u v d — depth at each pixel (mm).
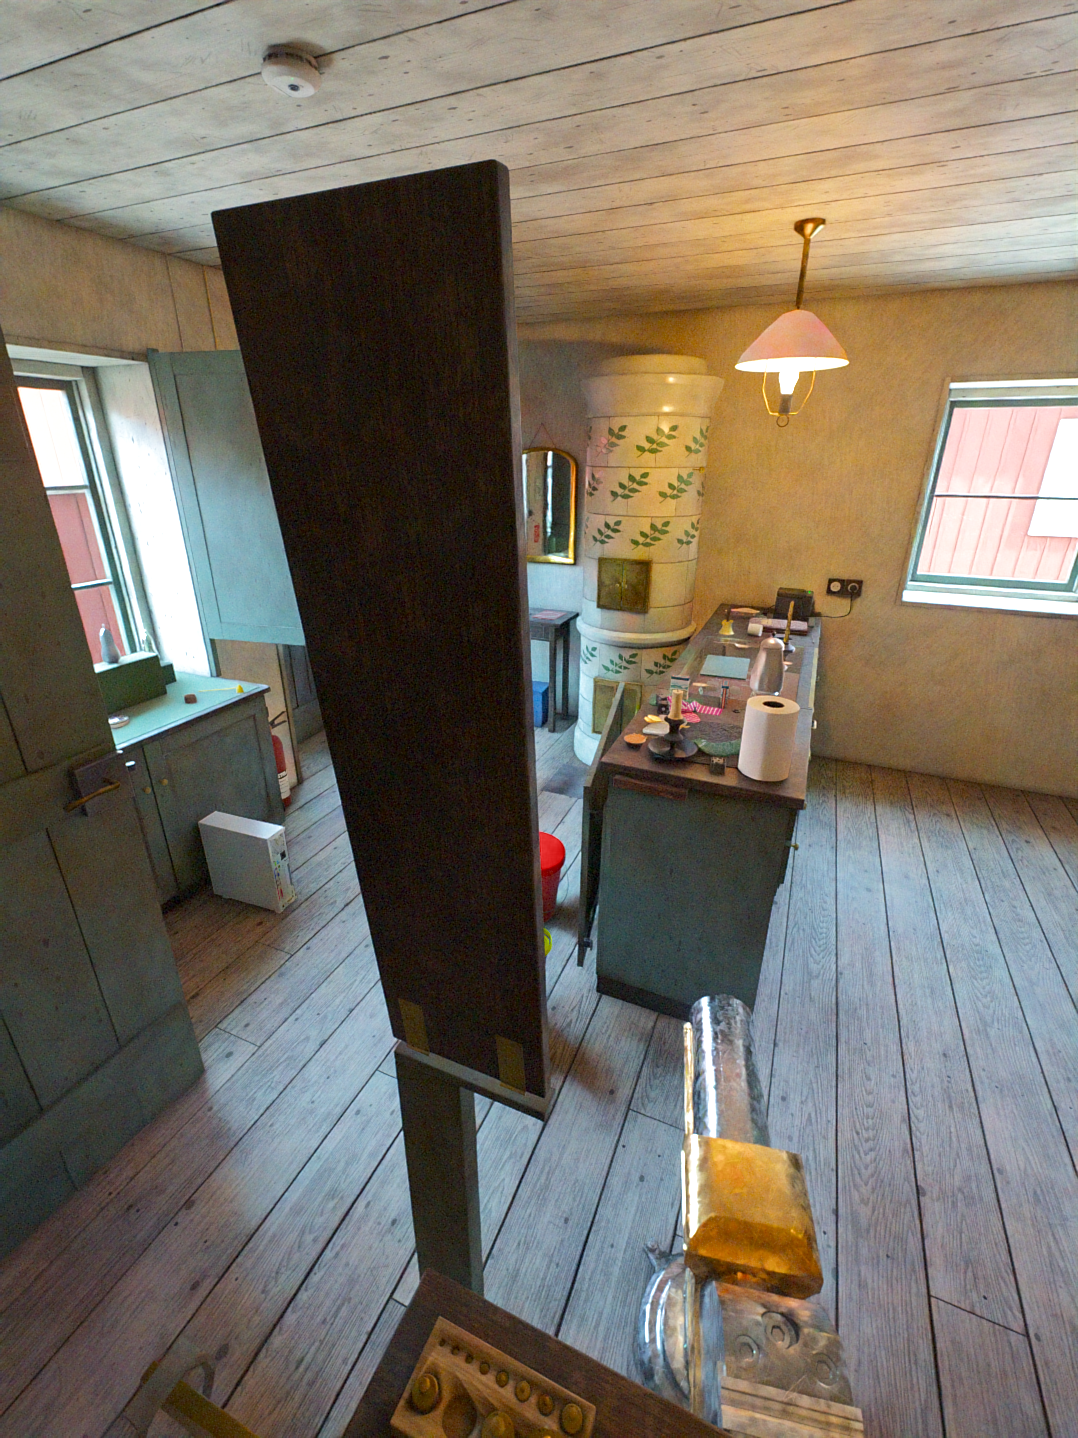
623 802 1902
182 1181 1638
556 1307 1399
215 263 2582
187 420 2473
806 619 3411
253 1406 1253
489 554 549
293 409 563
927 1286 1446
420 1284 734
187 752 2507
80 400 2588
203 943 2431
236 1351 1329
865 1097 1857
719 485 3634
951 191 1848
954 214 2027
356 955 2375
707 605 3896
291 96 1290
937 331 3022
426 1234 1164
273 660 3286
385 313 492
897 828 3192
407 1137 1075
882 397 3194
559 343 3711
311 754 3948
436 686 639
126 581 2871
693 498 3233
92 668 1426
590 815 1962
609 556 3328
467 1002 868
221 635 2804
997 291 2890
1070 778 3446
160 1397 257
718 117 1445
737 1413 857
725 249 2384
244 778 2791
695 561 3429
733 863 1826
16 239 2026
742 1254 1147
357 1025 2085
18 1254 1488
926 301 3000
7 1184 1431
